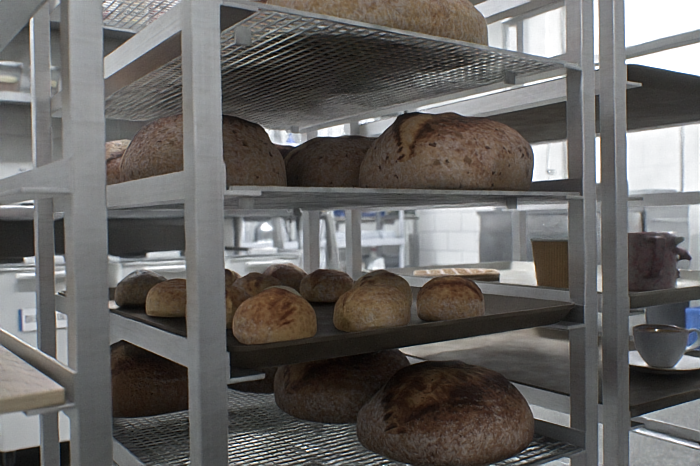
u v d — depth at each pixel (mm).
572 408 850
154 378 1000
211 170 553
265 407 1040
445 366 866
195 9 545
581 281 835
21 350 630
